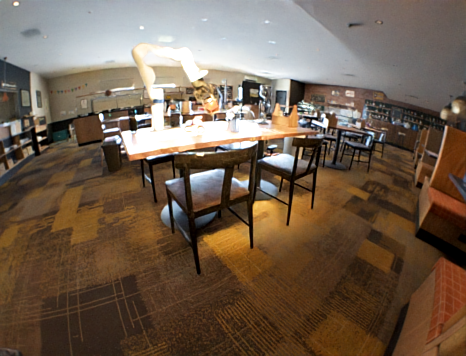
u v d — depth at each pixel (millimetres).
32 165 2704
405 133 5863
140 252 1105
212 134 1162
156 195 1850
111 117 4441
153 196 1827
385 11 1104
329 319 685
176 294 849
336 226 1428
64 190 1786
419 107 6031
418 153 3263
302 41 3926
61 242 1012
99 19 2034
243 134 1194
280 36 3830
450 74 1517
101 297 722
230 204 999
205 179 1164
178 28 3386
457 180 624
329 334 606
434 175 1154
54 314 501
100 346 466
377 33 1746
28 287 550
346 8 1427
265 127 1594
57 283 688
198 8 2478
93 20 1981
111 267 937
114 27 2590
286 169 1391
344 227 1408
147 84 1069
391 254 1029
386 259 995
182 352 551
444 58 1219
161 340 589
